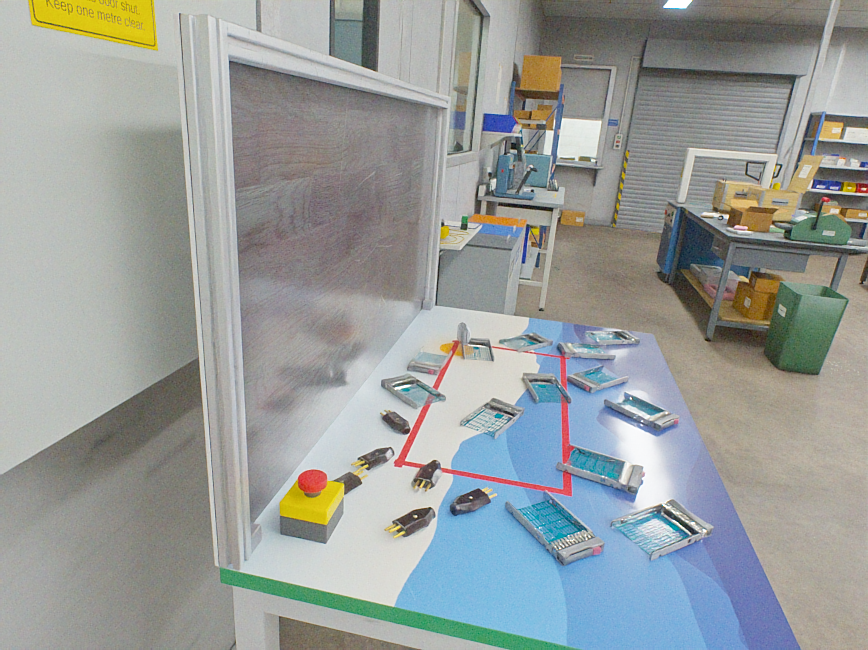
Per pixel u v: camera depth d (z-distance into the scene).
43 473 0.793
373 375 1.298
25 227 0.503
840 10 6.895
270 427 0.815
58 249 0.540
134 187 0.624
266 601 0.738
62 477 0.827
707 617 0.701
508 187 4.510
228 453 0.659
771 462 2.624
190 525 1.173
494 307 3.295
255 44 0.596
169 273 0.702
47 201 0.521
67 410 0.577
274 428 0.829
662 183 8.860
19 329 0.511
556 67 5.528
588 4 7.588
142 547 1.030
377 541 0.786
